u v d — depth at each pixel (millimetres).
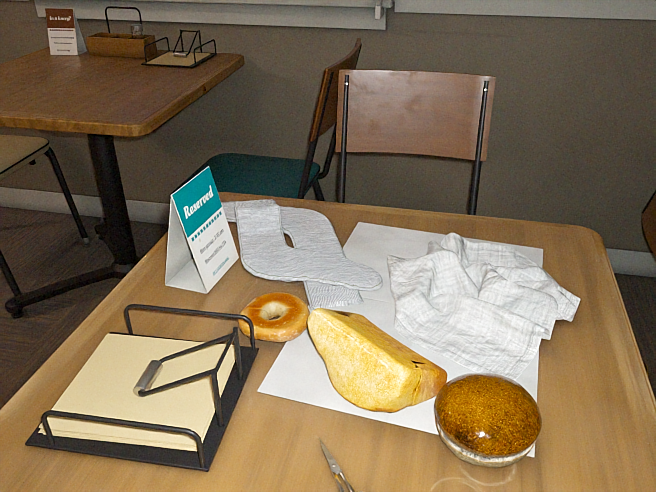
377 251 930
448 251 828
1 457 597
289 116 2222
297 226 985
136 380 666
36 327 1987
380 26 1976
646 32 1824
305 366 707
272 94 2194
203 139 2352
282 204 1075
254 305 767
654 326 1965
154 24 2161
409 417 637
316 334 676
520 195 2175
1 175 1968
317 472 579
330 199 2359
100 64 1962
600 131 2000
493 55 1955
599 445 604
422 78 1432
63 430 607
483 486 564
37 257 2369
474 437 564
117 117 1498
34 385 686
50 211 2704
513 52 1937
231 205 1054
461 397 591
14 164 2017
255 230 965
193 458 587
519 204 2193
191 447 592
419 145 1479
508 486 564
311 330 682
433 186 2233
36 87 1735
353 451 600
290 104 2198
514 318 726
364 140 1493
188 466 579
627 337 750
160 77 1818
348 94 1460
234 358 708
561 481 568
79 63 1976
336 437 616
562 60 1916
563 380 684
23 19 2267
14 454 601
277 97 2195
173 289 848
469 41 1950
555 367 703
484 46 1948
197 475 577
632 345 737
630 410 644
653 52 1847
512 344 733
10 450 605
